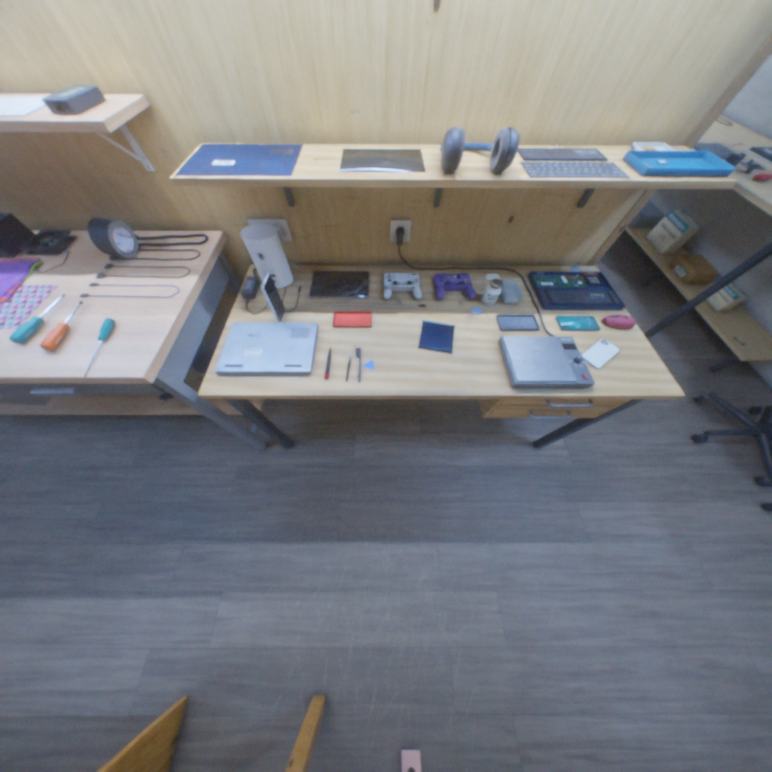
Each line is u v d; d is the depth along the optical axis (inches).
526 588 44.90
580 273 42.60
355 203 36.41
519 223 38.86
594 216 37.99
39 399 55.33
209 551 47.42
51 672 39.43
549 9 22.72
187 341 33.92
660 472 55.00
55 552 47.23
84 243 37.53
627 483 53.83
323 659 40.29
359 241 41.29
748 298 70.13
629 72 25.89
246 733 36.46
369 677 39.32
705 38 24.09
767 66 66.76
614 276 88.02
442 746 35.95
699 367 68.93
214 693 38.40
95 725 36.77
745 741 36.31
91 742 35.98
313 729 31.84
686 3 22.47
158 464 55.34
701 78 26.25
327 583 45.12
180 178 26.03
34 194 35.36
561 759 35.43
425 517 50.43
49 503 51.37
